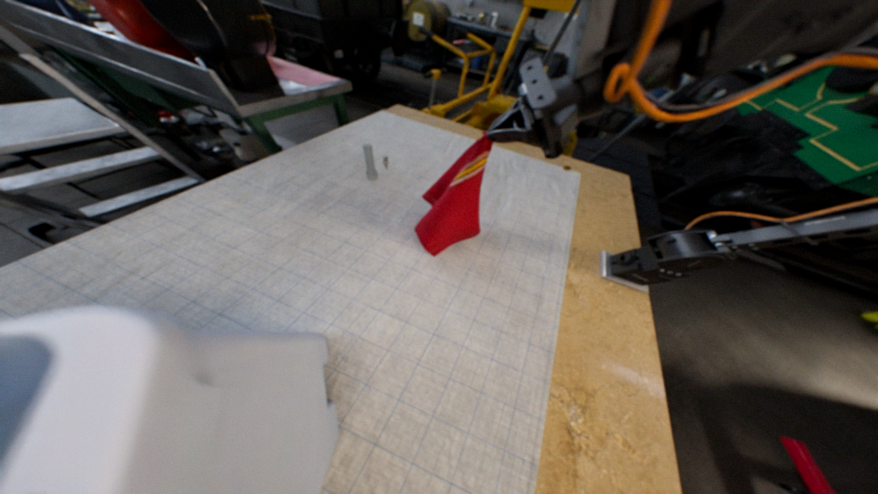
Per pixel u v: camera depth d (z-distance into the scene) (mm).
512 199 669
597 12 146
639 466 308
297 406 196
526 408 331
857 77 1415
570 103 203
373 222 525
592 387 364
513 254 526
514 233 573
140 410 65
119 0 654
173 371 77
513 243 549
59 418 60
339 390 311
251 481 122
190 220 453
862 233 273
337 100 1094
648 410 355
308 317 367
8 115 491
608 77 182
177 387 76
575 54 176
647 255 459
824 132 1456
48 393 62
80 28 715
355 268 439
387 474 266
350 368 330
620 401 357
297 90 895
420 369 343
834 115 1469
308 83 956
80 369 67
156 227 431
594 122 1417
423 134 858
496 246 534
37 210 582
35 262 359
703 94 3447
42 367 113
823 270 2142
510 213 624
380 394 315
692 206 2992
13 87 1173
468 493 266
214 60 719
